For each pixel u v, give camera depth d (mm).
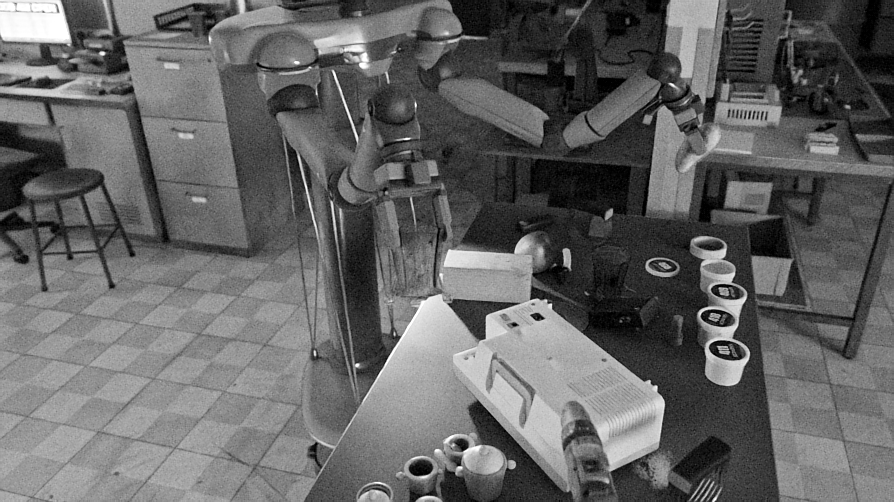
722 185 3315
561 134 1857
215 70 3201
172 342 3028
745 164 2573
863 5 5490
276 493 949
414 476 1224
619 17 3974
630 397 1241
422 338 1639
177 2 3773
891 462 2365
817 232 3766
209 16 3406
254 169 3571
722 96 2829
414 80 6404
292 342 3011
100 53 3719
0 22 3927
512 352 1358
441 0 1961
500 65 3362
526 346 1374
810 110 2967
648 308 1599
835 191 4201
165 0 3786
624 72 3222
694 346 1593
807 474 2328
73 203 4267
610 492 953
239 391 2743
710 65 2019
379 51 1797
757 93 2864
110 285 3396
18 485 2354
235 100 3346
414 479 1218
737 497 1223
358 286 2261
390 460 1313
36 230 3279
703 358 1555
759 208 3241
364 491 1196
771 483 1248
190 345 3007
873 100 3065
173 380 2809
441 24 1863
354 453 1330
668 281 1832
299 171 4016
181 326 3130
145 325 3142
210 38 1721
